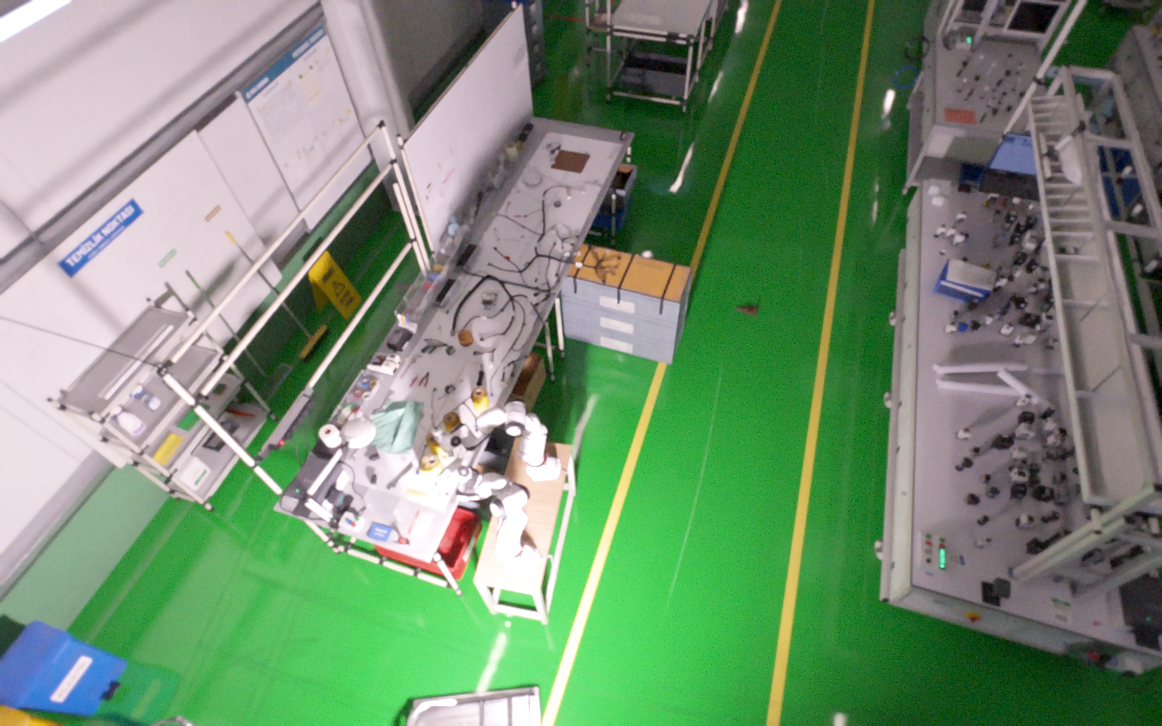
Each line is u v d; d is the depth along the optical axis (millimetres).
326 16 5215
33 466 3967
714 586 4370
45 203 3669
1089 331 3408
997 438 3877
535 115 7865
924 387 4232
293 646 4221
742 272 6148
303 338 5820
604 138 5992
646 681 4029
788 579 4382
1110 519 2813
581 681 4041
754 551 4507
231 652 4211
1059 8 6352
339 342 4092
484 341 4560
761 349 5581
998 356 4365
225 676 4123
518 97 5883
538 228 5264
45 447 4011
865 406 5198
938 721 3848
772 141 7394
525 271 4969
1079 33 8639
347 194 6113
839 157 7175
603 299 5139
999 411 4104
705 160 7218
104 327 4005
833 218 6569
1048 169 4116
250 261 4949
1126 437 3004
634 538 4592
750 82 8161
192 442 4463
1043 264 4870
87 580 4393
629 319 5225
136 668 4169
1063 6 6307
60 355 3782
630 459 4974
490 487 3317
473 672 4092
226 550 4633
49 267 3603
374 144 6234
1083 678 3963
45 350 3692
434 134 4612
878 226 6476
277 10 4930
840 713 3889
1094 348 3337
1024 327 4509
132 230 4028
